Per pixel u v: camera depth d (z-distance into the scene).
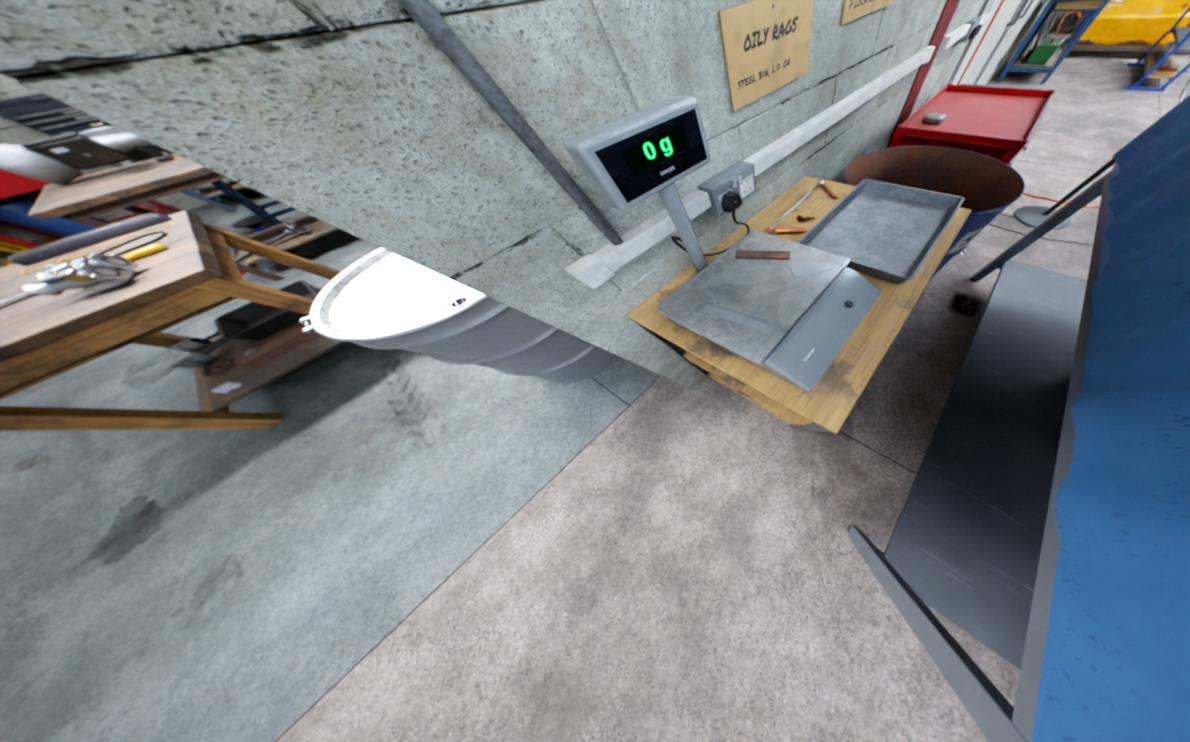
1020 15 2.430
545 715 0.798
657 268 0.616
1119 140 2.547
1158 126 0.831
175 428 1.202
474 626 0.922
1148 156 0.766
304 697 0.855
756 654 0.837
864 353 0.513
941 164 1.159
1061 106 3.109
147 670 0.918
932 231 0.704
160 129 0.172
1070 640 0.315
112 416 1.076
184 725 0.839
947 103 1.330
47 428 0.989
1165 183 0.666
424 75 0.236
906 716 0.750
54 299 0.992
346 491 1.211
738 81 0.489
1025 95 1.305
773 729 0.753
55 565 1.125
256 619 0.975
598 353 1.346
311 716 0.831
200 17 0.164
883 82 0.930
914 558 0.789
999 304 1.298
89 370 1.781
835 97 0.800
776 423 1.245
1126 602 0.292
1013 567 0.763
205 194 3.074
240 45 0.178
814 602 0.894
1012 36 3.023
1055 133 2.727
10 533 1.214
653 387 1.400
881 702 0.767
